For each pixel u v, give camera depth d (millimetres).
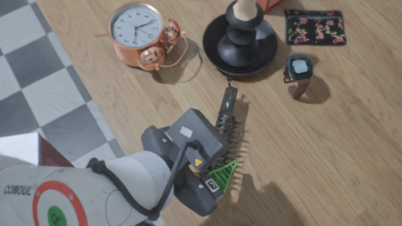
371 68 761
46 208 385
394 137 704
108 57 766
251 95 735
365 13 813
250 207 652
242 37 709
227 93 693
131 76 749
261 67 734
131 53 706
